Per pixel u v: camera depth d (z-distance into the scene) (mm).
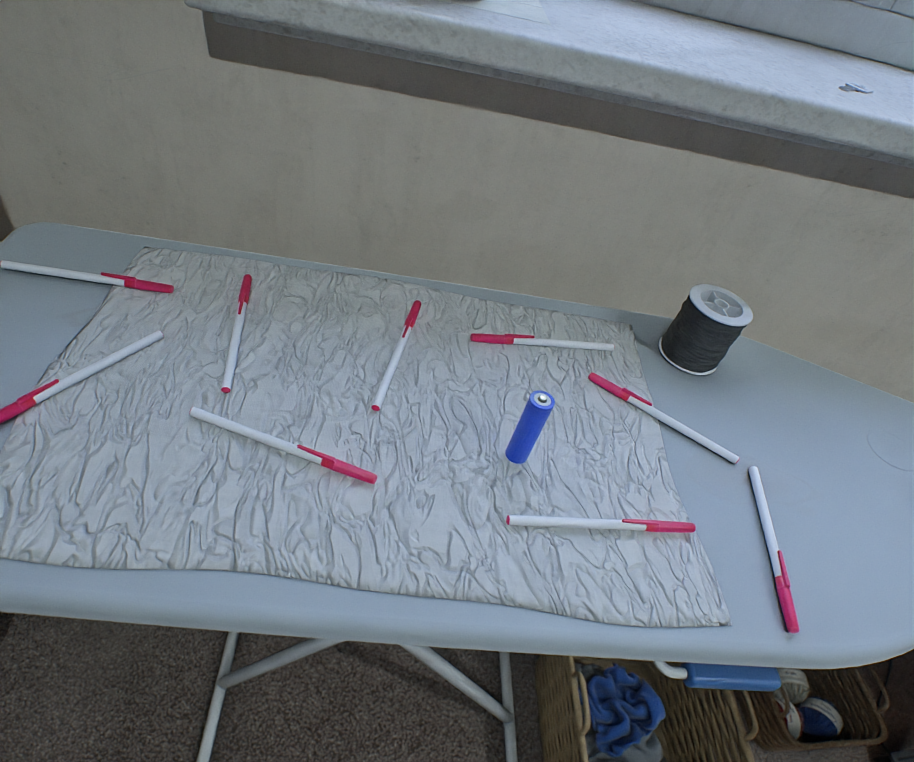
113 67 514
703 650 381
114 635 1105
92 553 348
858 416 588
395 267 670
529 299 622
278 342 505
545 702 1108
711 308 558
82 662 1063
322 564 371
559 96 533
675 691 1149
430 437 462
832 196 603
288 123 551
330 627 349
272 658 971
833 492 504
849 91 550
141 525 366
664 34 565
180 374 459
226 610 342
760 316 720
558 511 435
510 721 1106
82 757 963
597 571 404
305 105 539
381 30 455
